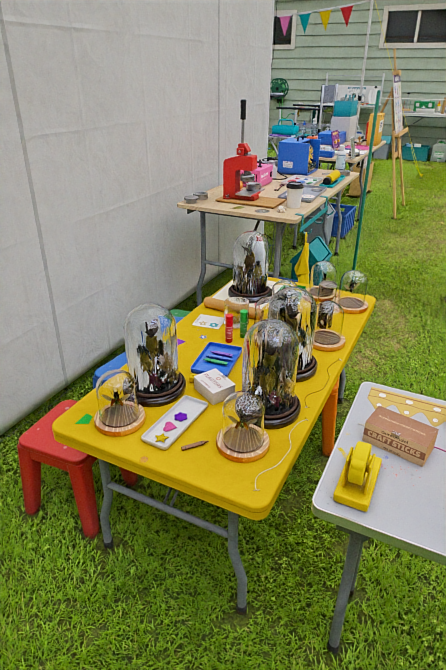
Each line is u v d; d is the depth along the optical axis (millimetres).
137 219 2272
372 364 2401
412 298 3126
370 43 7802
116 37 1894
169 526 1558
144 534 1529
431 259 3781
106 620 1277
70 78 1733
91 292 2091
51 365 1963
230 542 1194
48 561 1442
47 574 1389
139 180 2223
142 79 2089
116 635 1253
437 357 2486
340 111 4188
